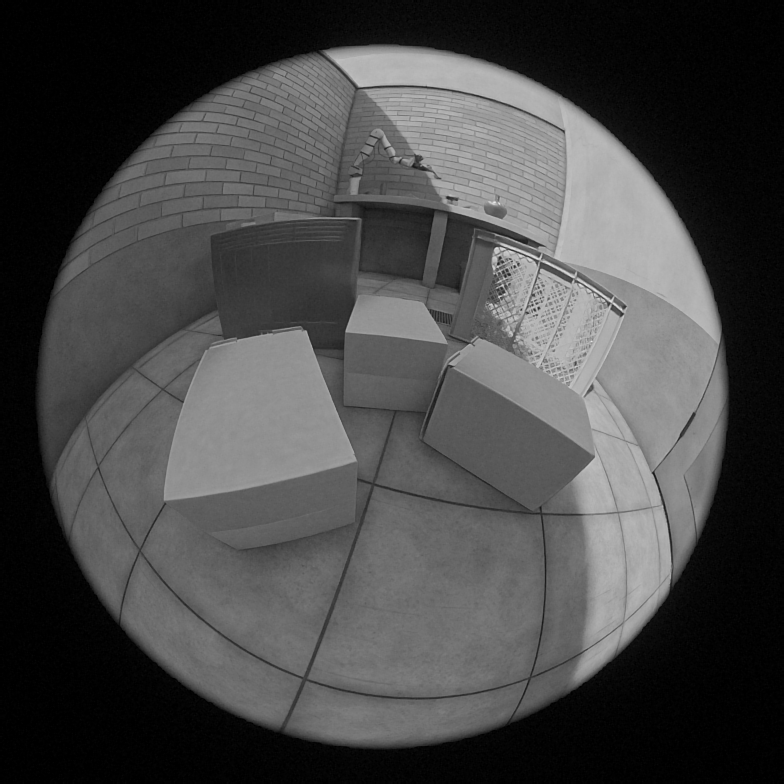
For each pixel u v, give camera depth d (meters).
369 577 0.198
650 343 0.373
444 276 1.683
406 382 0.382
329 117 0.617
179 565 0.133
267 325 0.509
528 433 0.234
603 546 0.185
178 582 0.112
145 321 0.438
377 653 0.119
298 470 0.140
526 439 0.239
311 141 0.713
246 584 0.156
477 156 0.879
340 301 0.494
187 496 0.101
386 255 1.687
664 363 0.290
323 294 0.478
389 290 1.238
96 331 0.203
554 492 0.231
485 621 0.146
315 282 0.456
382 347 0.338
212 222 0.551
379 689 0.073
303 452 0.152
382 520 0.260
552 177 0.726
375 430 0.382
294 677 0.071
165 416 0.312
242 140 0.329
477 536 0.246
